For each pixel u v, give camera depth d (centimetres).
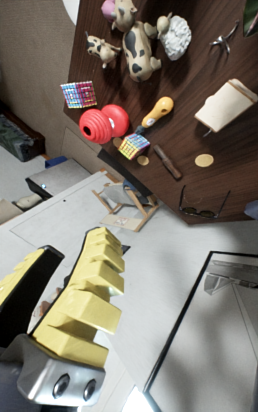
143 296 66.6
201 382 33.0
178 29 22.4
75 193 176.5
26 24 109.8
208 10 22.1
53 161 222.7
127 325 58.4
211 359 35.2
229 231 69.7
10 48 133.1
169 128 38.7
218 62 25.5
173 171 46.2
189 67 27.9
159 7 24.2
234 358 33.1
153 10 24.8
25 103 183.2
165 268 74.0
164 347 42.6
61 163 209.9
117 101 40.4
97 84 39.7
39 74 138.5
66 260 152.3
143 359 44.7
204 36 24.1
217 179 42.9
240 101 24.9
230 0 20.5
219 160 38.4
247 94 23.9
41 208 155.0
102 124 35.2
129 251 115.7
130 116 41.8
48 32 106.1
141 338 50.6
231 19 21.6
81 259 7.5
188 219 65.5
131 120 42.6
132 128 44.5
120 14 22.2
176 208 63.9
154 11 24.8
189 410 30.6
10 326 6.6
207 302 47.0
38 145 230.0
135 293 71.3
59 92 142.6
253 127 29.8
